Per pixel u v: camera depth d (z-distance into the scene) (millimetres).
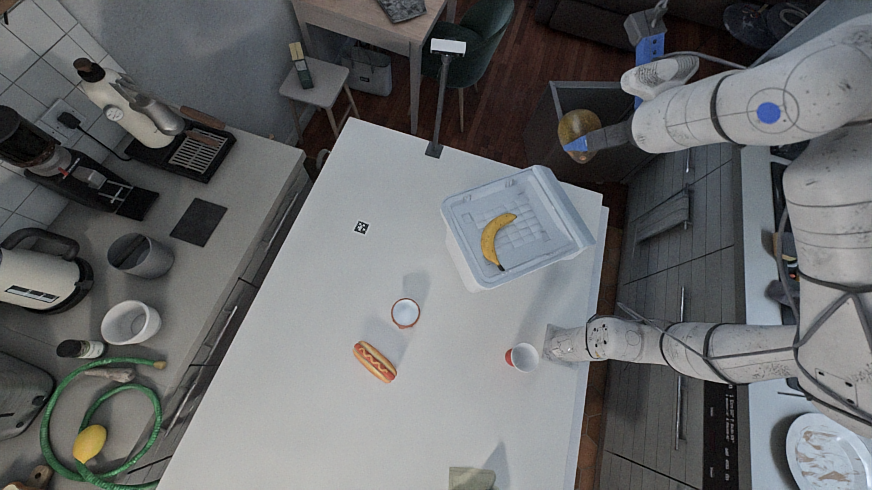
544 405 960
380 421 916
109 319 878
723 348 473
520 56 2694
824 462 937
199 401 1125
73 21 925
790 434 942
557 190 933
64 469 807
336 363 961
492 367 987
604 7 2452
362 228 1115
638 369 1525
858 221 258
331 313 1010
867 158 247
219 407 901
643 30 393
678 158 1751
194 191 1102
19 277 814
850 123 241
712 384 1141
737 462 981
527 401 960
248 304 1231
